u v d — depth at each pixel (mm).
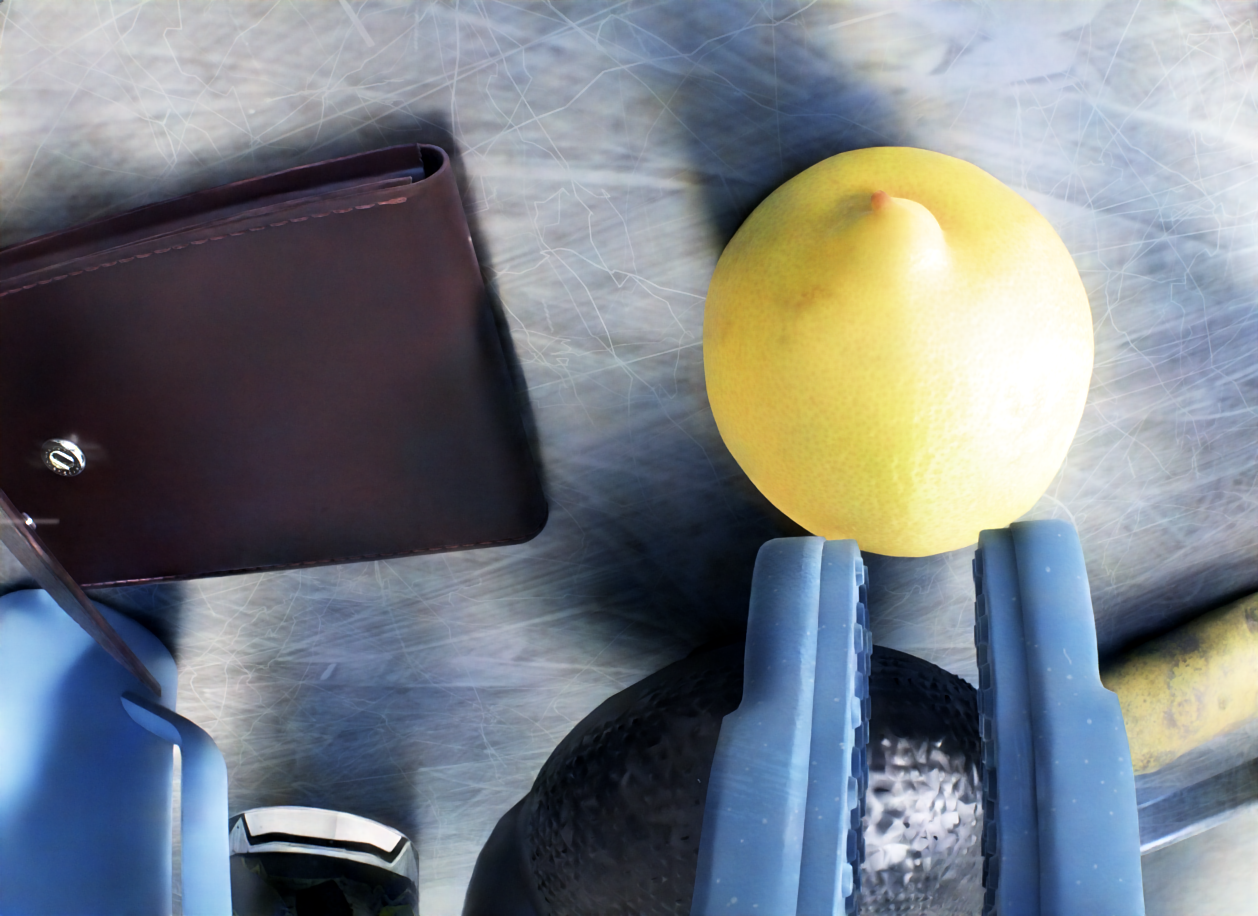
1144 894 416
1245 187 138
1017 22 117
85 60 108
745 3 115
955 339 99
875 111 128
